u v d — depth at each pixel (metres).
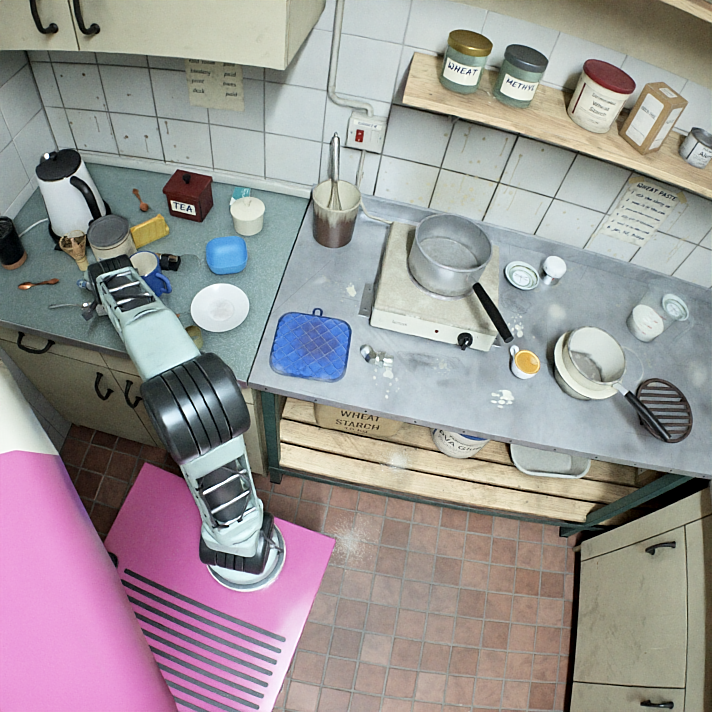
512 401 1.137
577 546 1.804
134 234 1.177
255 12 0.692
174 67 1.103
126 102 1.207
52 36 0.749
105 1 0.689
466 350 1.194
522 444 1.107
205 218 1.317
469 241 1.212
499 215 1.334
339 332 1.165
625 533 1.479
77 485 1.737
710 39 0.791
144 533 1.126
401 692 1.509
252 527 0.824
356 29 0.968
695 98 0.909
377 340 1.179
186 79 1.130
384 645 1.591
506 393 1.145
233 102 1.171
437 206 1.352
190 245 1.263
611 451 1.098
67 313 1.117
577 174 1.165
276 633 1.049
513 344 1.220
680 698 0.965
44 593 0.101
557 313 1.290
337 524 1.800
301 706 1.452
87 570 0.115
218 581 1.059
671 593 1.160
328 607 1.641
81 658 0.097
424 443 1.779
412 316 1.144
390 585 1.704
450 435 1.644
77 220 1.162
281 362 1.107
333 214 1.196
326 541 1.176
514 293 1.306
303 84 1.105
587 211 1.253
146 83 1.150
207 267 1.232
